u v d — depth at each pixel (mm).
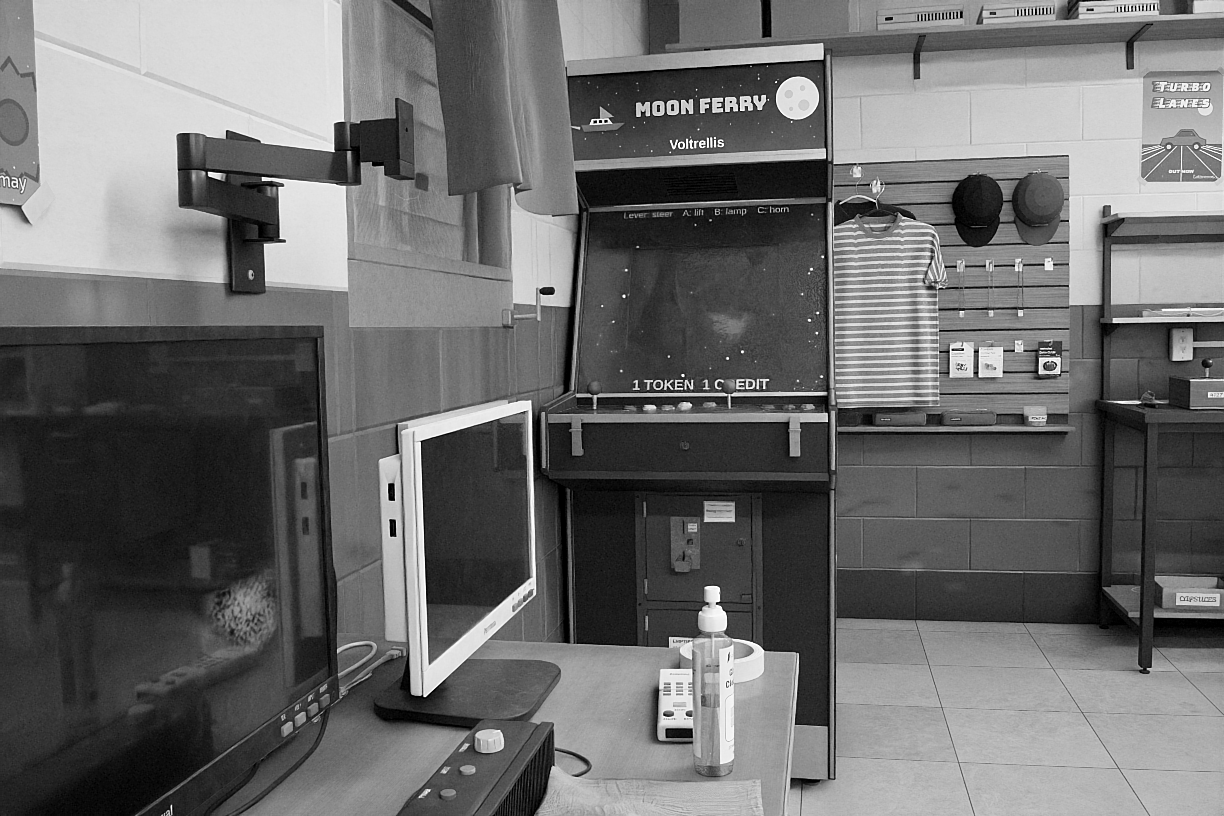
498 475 1165
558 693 1139
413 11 1695
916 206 3844
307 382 876
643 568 2557
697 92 2492
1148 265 3717
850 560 4006
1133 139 3698
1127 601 3562
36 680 563
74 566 596
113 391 631
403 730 1038
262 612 801
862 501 3980
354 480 1469
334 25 1409
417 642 937
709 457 2286
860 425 3917
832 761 2489
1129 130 3697
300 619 860
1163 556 3776
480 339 2016
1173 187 3681
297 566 857
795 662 1231
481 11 1579
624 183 2632
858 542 3995
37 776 562
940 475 3917
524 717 1043
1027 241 3772
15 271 843
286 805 870
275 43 1254
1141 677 3247
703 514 2517
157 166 1029
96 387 616
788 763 943
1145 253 3716
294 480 853
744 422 2278
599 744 995
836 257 3833
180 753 693
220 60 1137
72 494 595
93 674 610
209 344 734
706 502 2513
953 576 3932
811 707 2501
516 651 1293
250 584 785
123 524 640
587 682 1174
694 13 3730
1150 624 3264
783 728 1025
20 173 836
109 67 956
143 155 1006
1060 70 3730
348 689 1135
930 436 3913
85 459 606
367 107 1733
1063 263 3760
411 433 925
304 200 1329
